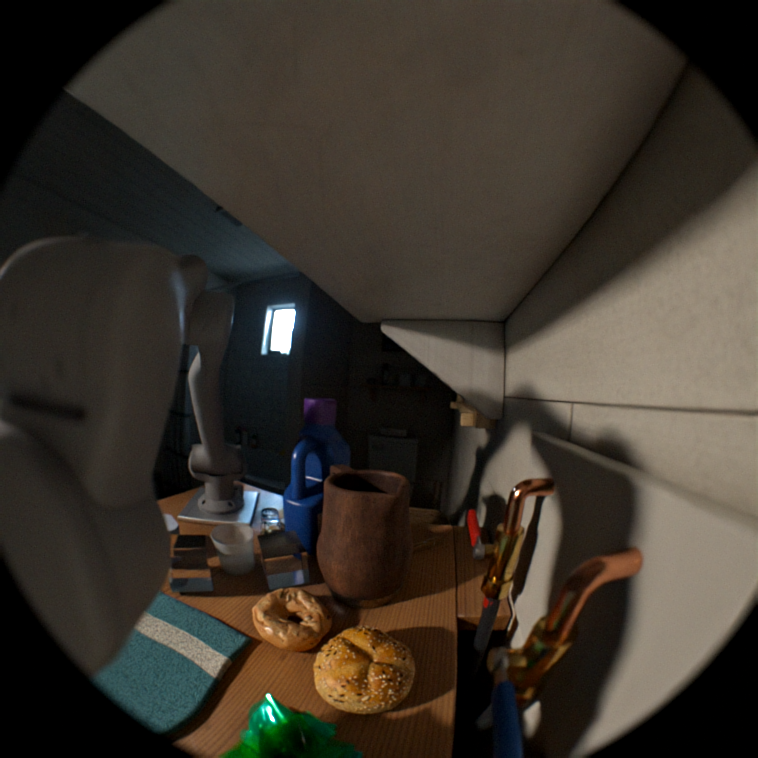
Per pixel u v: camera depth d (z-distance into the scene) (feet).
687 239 0.176
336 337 6.551
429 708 0.276
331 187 0.483
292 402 4.856
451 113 0.273
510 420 1.297
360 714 0.252
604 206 0.382
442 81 0.212
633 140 0.186
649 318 0.306
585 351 0.563
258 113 0.251
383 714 0.257
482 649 0.507
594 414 0.510
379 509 0.785
